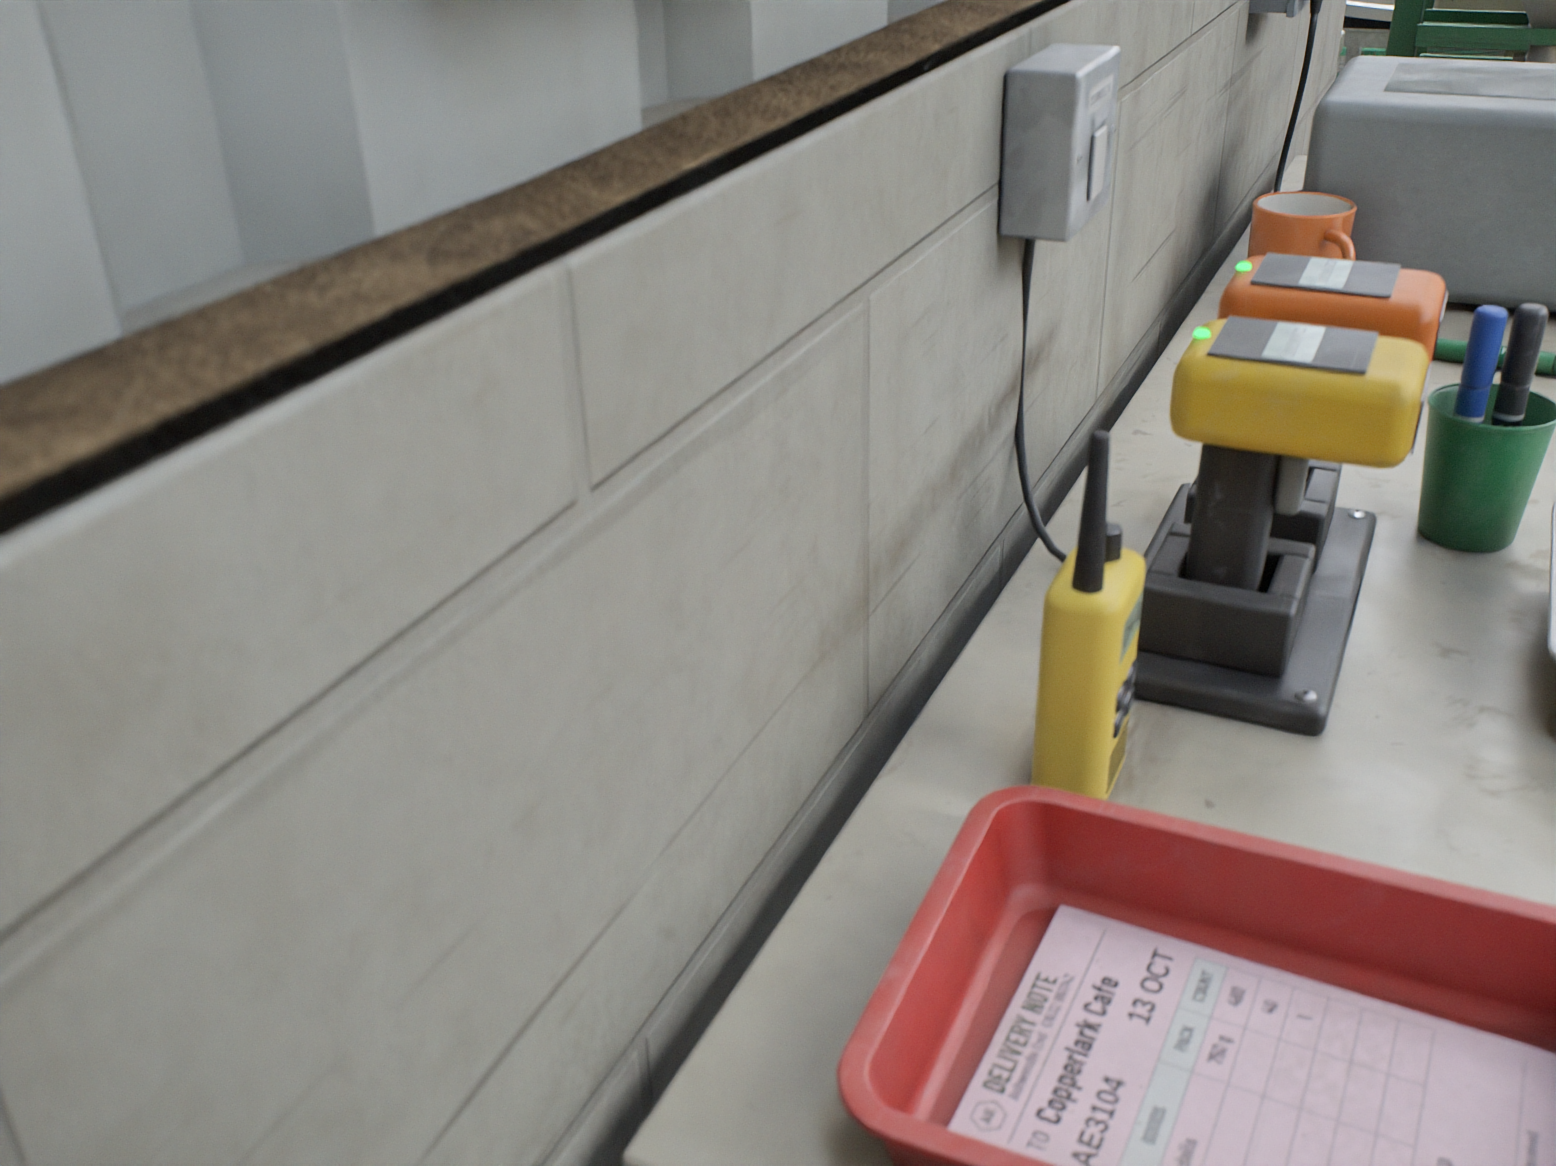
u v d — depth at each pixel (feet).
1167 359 3.822
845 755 2.329
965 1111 1.669
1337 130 3.981
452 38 1.436
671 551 1.642
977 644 2.604
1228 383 2.205
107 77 1.195
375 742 1.216
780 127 1.809
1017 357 2.820
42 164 1.053
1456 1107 1.655
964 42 2.331
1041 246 2.827
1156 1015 1.789
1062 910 1.958
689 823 1.826
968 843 1.894
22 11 1.017
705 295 1.601
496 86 1.513
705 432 1.663
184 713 1.014
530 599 1.392
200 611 1.009
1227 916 1.908
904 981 1.681
